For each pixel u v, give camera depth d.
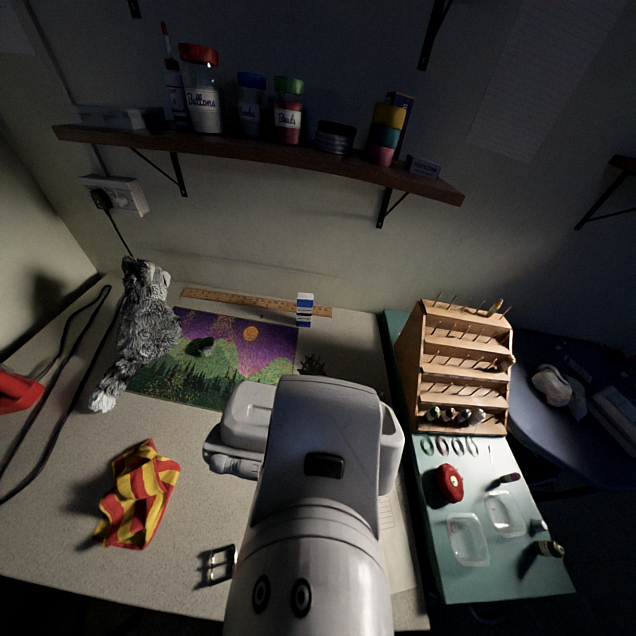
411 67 0.338
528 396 0.522
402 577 0.303
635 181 0.400
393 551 0.324
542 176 0.421
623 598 0.754
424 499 0.359
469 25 0.295
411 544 0.333
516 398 0.513
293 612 0.056
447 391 0.456
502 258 0.567
